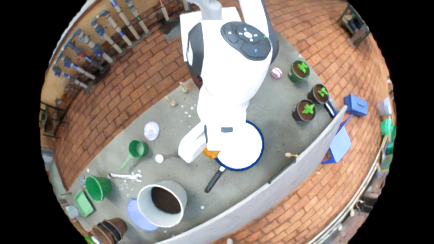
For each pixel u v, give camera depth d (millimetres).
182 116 730
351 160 1433
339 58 1624
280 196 1109
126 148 714
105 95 1601
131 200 664
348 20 1509
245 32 176
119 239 528
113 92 1602
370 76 1593
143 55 1655
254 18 267
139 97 1585
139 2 1224
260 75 193
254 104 732
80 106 1596
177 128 723
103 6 877
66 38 723
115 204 670
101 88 1617
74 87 1491
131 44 1667
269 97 735
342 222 1292
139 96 1584
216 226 702
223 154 674
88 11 709
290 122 717
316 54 1627
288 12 1732
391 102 1520
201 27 229
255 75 188
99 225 464
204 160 702
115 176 685
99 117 1565
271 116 723
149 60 1642
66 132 1552
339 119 679
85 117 1572
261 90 740
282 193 1044
